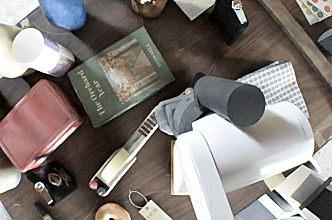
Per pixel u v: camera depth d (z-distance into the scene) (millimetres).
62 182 517
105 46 585
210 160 188
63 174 544
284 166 198
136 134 497
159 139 567
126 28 583
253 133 195
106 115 547
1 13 1406
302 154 195
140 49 548
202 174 184
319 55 530
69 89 587
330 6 546
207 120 233
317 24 552
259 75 483
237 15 441
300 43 535
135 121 573
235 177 190
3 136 524
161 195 562
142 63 547
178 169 524
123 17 585
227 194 551
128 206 566
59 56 501
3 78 602
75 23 532
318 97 545
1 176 508
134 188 567
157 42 577
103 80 551
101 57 554
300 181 571
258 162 189
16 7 1400
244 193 549
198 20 572
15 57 434
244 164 188
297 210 586
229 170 188
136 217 563
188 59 570
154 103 571
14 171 560
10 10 1402
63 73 561
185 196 558
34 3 1391
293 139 191
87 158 577
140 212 562
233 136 196
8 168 543
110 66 551
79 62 588
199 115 260
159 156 566
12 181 549
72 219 574
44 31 599
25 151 518
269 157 190
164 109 384
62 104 515
